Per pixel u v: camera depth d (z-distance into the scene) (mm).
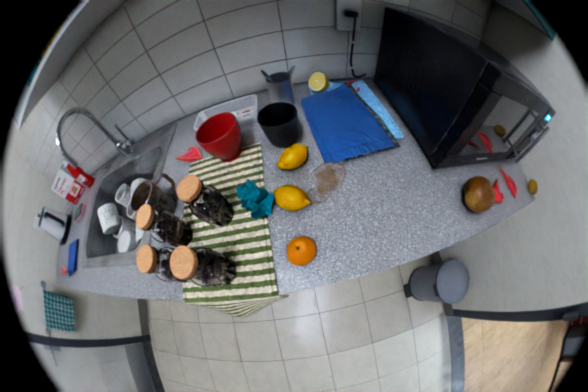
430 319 953
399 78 366
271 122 405
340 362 912
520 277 381
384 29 312
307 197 331
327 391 825
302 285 301
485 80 142
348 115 430
